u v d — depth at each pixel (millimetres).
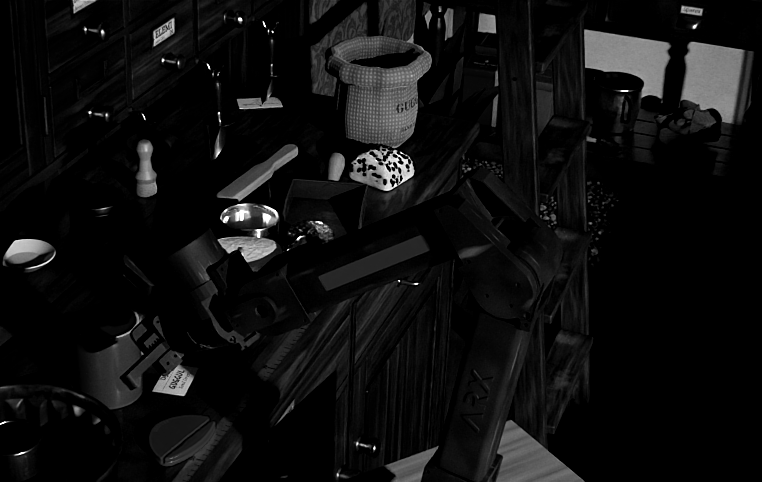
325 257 1301
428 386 2596
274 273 1325
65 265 1940
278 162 2150
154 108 2430
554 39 2495
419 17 3974
